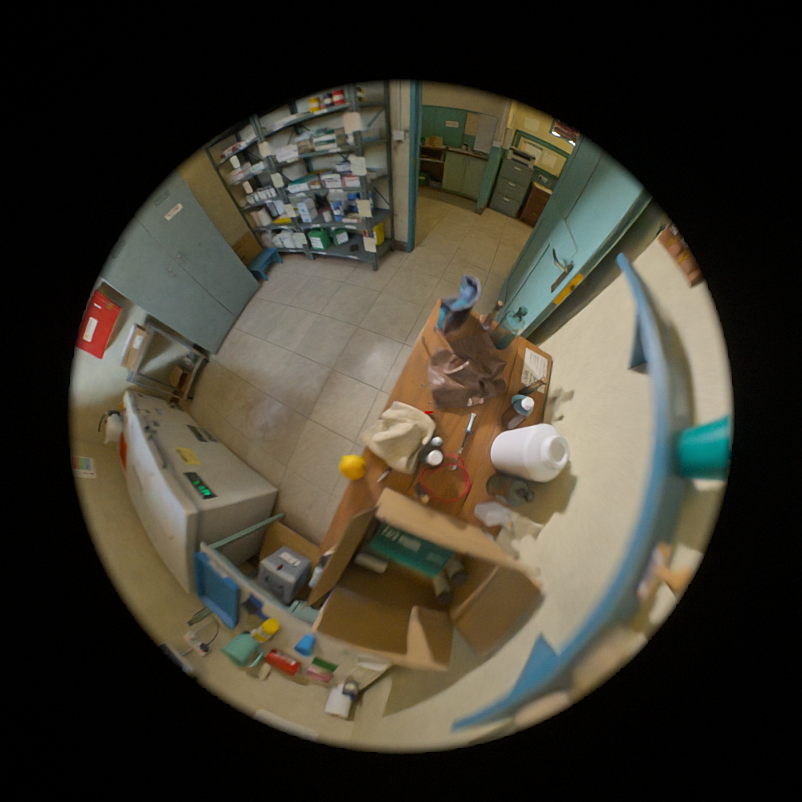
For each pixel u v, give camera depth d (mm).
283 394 1430
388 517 268
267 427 1389
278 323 1540
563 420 484
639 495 160
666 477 70
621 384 277
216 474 894
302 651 362
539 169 941
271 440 1373
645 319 109
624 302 262
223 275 1103
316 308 1554
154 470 488
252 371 1468
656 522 63
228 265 1086
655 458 84
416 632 296
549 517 378
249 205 872
